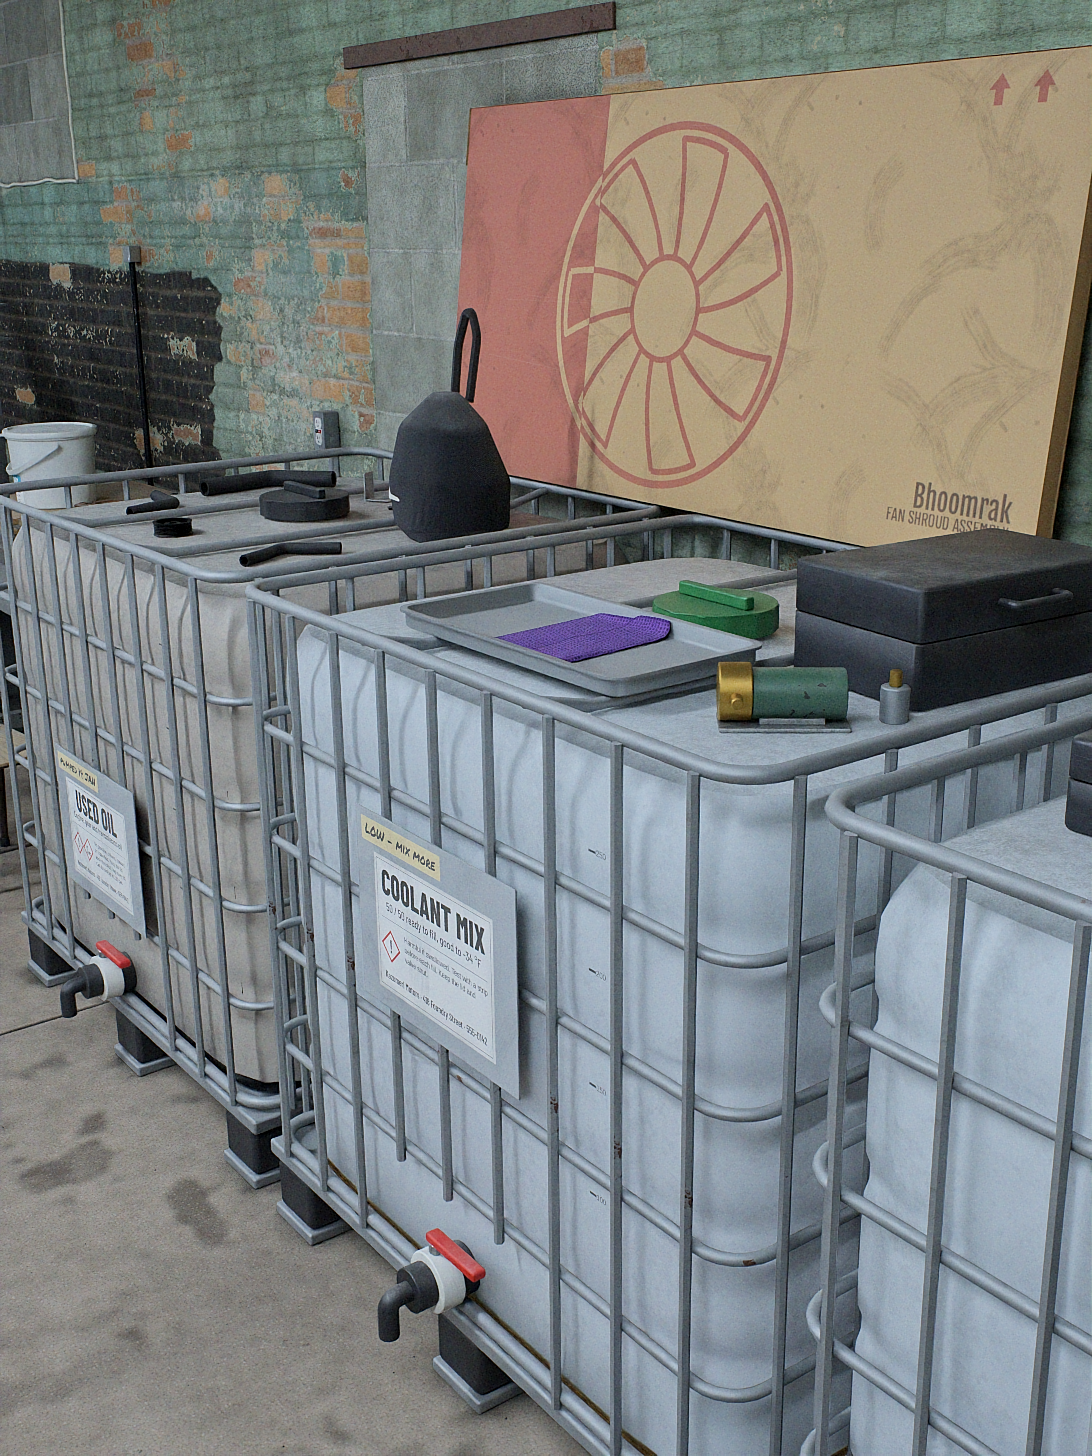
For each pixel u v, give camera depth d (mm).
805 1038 1863
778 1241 1875
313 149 4263
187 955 3107
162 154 4994
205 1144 3134
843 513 2805
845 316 2765
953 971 1470
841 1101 1629
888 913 1614
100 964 3315
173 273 5081
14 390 6457
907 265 2652
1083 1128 1426
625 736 1813
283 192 4428
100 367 5704
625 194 3197
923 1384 1605
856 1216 1962
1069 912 1361
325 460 4521
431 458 3030
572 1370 2217
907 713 1991
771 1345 1978
